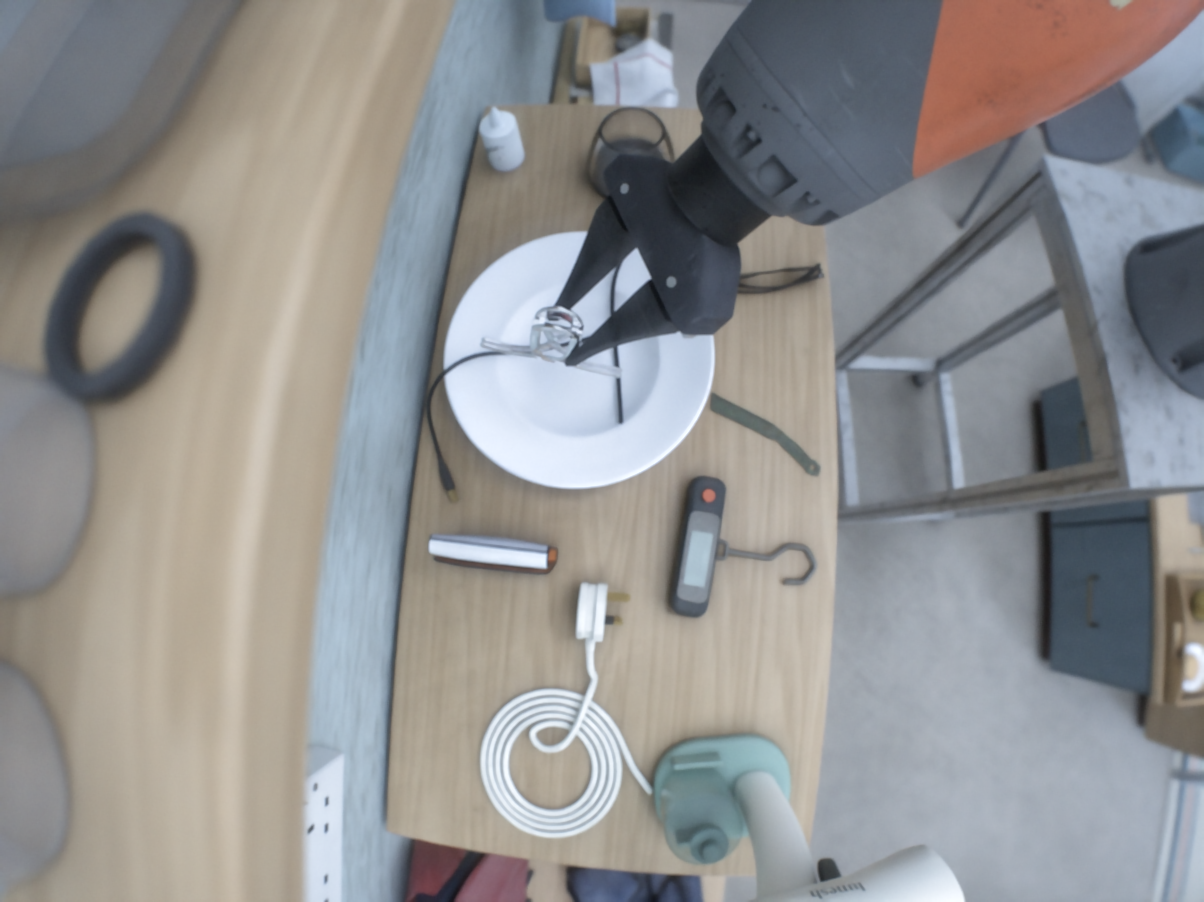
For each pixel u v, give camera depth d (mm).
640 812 438
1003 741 1199
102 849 54
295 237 71
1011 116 134
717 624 470
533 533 497
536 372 520
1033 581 1285
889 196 1559
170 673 59
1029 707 1212
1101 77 112
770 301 530
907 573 1322
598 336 310
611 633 474
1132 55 101
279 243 71
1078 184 510
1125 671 905
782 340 520
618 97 1022
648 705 459
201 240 73
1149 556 892
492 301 509
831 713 1263
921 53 125
